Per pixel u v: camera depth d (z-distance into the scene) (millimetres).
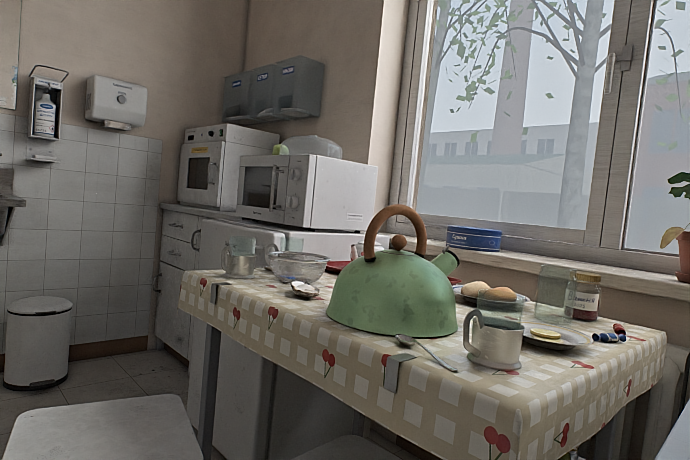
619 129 1416
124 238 2438
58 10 2129
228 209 2280
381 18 1958
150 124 2470
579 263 1413
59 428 879
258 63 2686
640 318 1216
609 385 718
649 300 1202
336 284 844
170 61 2507
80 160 2255
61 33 2147
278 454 1480
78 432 871
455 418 558
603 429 1006
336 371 721
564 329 839
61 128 2186
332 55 2190
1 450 1528
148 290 2556
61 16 2140
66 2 2148
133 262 2483
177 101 2557
